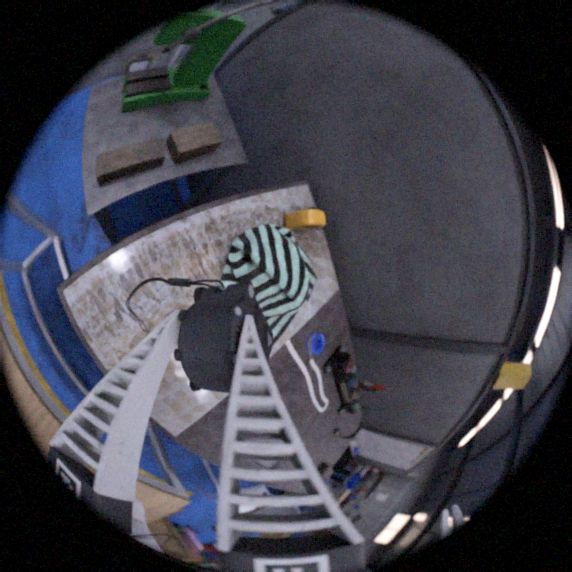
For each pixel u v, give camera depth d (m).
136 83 0.120
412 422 0.634
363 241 0.458
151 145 0.240
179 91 0.226
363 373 0.711
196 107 0.311
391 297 0.477
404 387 0.584
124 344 0.189
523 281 0.165
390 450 0.878
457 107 0.110
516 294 0.190
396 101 0.198
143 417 0.052
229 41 0.114
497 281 0.232
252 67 0.290
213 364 0.089
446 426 0.481
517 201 0.119
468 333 0.334
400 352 0.534
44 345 0.319
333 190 0.436
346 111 0.285
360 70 0.181
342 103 0.274
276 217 0.372
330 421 0.586
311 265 0.452
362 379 0.734
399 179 0.314
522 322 1.295
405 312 0.464
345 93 0.251
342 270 0.549
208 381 0.093
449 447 3.158
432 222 0.311
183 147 0.285
